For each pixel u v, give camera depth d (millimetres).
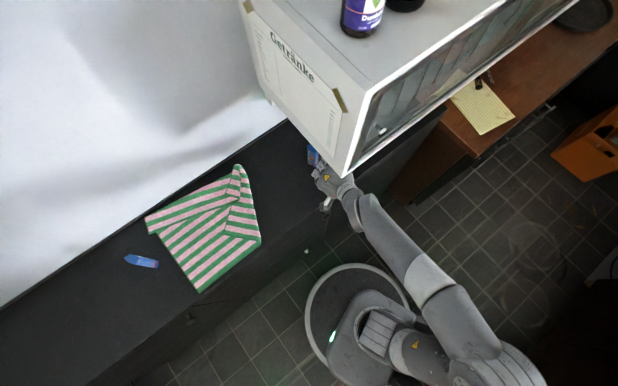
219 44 612
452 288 455
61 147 563
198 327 1294
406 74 435
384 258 572
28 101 464
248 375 1650
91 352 793
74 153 592
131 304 834
